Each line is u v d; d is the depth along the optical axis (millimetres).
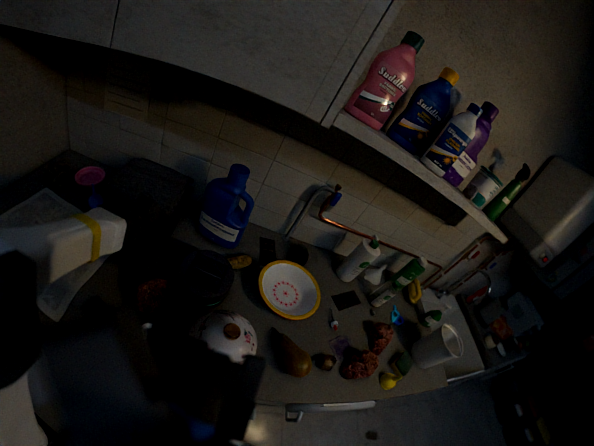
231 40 262
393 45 465
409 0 374
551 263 724
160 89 544
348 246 956
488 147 624
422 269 838
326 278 822
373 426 1077
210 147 678
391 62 382
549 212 560
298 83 308
